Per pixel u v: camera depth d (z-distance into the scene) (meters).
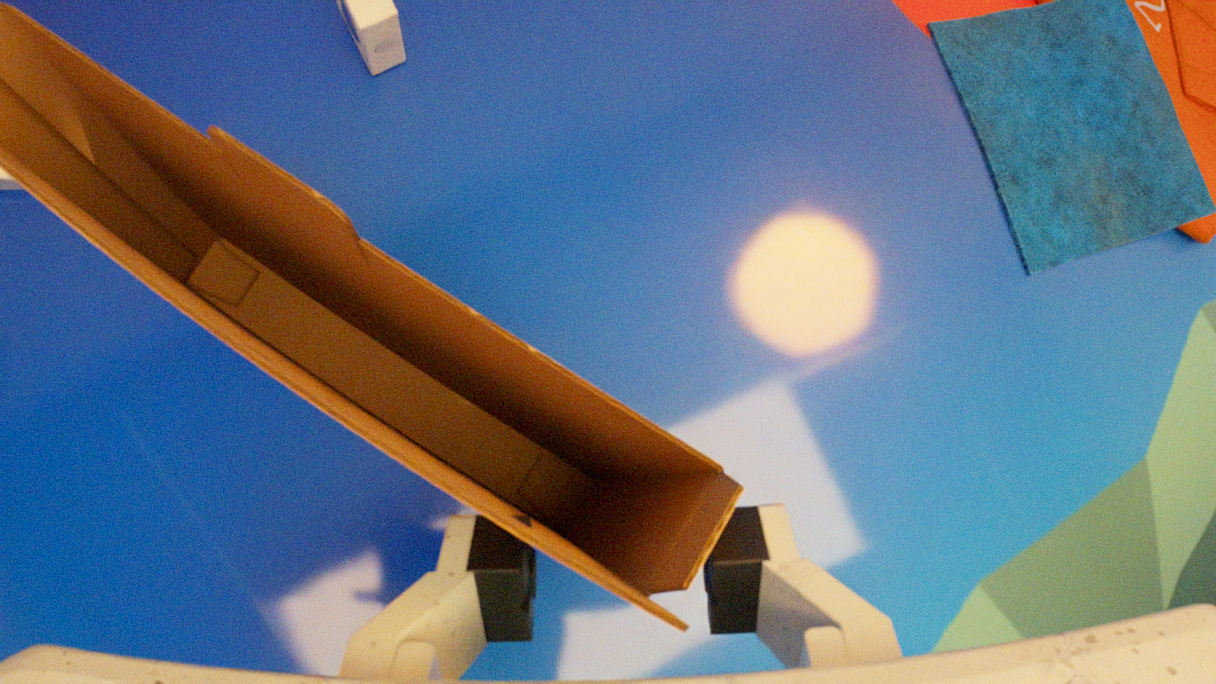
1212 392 0.410
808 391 0.375
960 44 0.420
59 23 0.360
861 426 0.376
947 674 0.100
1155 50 0.429
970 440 0.382
